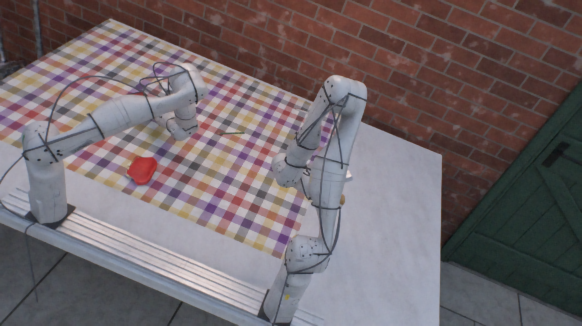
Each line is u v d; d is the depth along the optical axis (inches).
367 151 84.47
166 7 93.19
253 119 81.57
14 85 70.35
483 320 101.42
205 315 83.50
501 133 87.60
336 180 43.81
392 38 83.04
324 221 44.88
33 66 74.96
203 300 52.96
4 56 102.02
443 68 83.50
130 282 84.02
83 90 74.13
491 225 102.19
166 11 93.73
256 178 70.54
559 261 102.45
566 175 88.80
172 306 82.92
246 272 57.46
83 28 102.67
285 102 88.63
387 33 82.77
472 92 84.54
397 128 93.76
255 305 53.06
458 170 95.32
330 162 43.60
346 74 90.01
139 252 53.82
